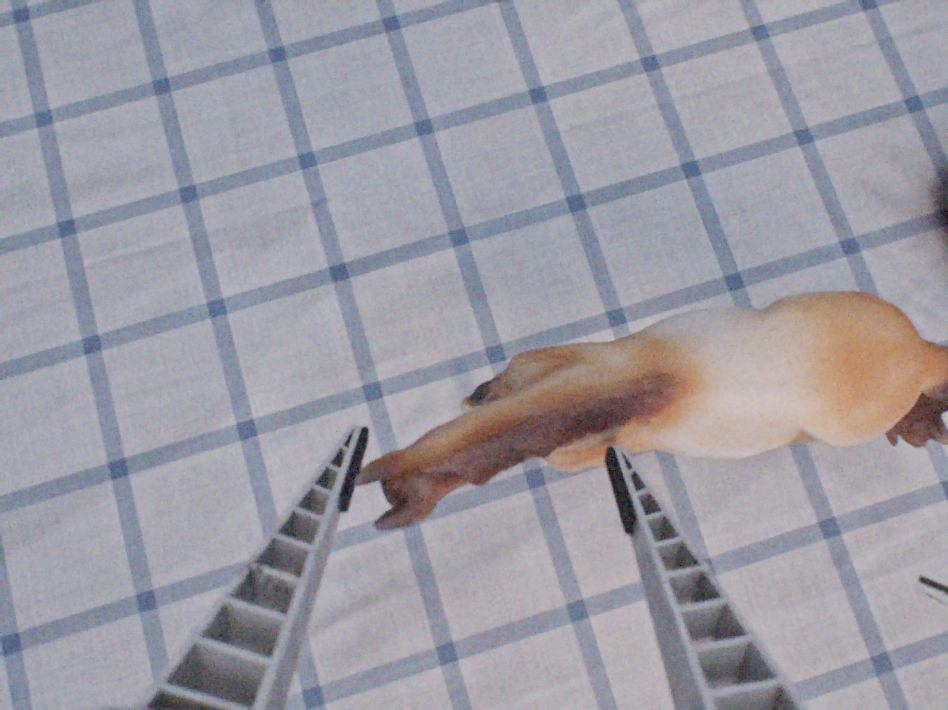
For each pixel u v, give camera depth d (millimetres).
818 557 310
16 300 329
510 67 352
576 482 315
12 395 321
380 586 306
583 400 181
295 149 343
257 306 329
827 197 340
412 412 320
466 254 334
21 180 339
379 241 335
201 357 324
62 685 298
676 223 337
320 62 352
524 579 307
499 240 335
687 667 121
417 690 299
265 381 322
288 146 343
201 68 351
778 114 348
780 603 306
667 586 138
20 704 297
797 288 332
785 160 344
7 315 327
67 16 356
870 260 335
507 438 168
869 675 301
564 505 313
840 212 339
